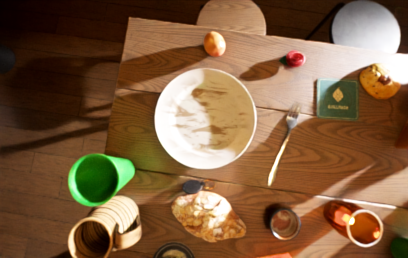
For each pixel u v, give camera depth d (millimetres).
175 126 384
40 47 1190
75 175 290
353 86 395
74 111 1158
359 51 402
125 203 344
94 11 1206
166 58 404
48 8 1210
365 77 384
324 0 1203
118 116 395
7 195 1121
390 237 373
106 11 1206
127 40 407
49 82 1173
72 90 1168
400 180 381
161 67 402
